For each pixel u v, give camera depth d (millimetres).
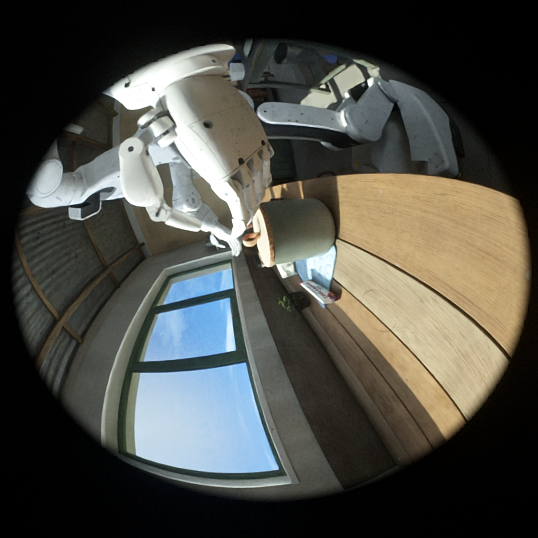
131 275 1688
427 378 105
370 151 481
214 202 2235
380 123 247
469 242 63
